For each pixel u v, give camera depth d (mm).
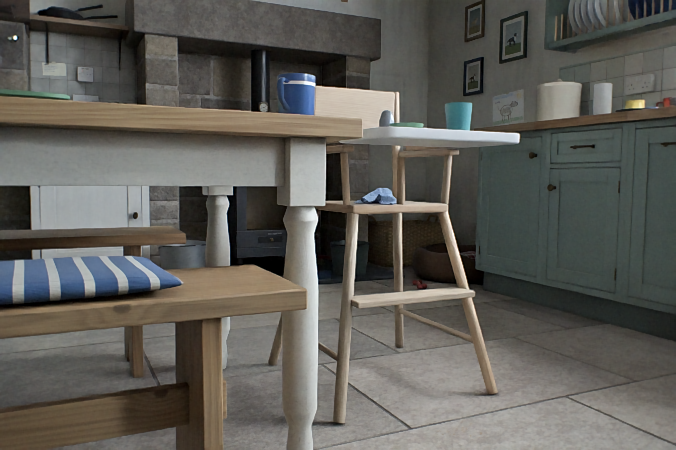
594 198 2553
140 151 1070
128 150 1061
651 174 2304
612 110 3141
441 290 1675
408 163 4688
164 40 3408
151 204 3444
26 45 3220
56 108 936
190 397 988
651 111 2258
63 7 3357
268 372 1876
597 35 2952
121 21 3686
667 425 1499
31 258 3214
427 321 1938
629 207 2389
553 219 2758
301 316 1207
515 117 3816
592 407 1614
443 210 1718
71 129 1018
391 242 4095
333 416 1487
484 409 1592
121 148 1055
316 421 1503
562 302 2798
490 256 3170
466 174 4293
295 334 1210
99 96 3651
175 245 3317
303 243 1206
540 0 3601
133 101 3741
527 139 2899
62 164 1015
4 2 3029
